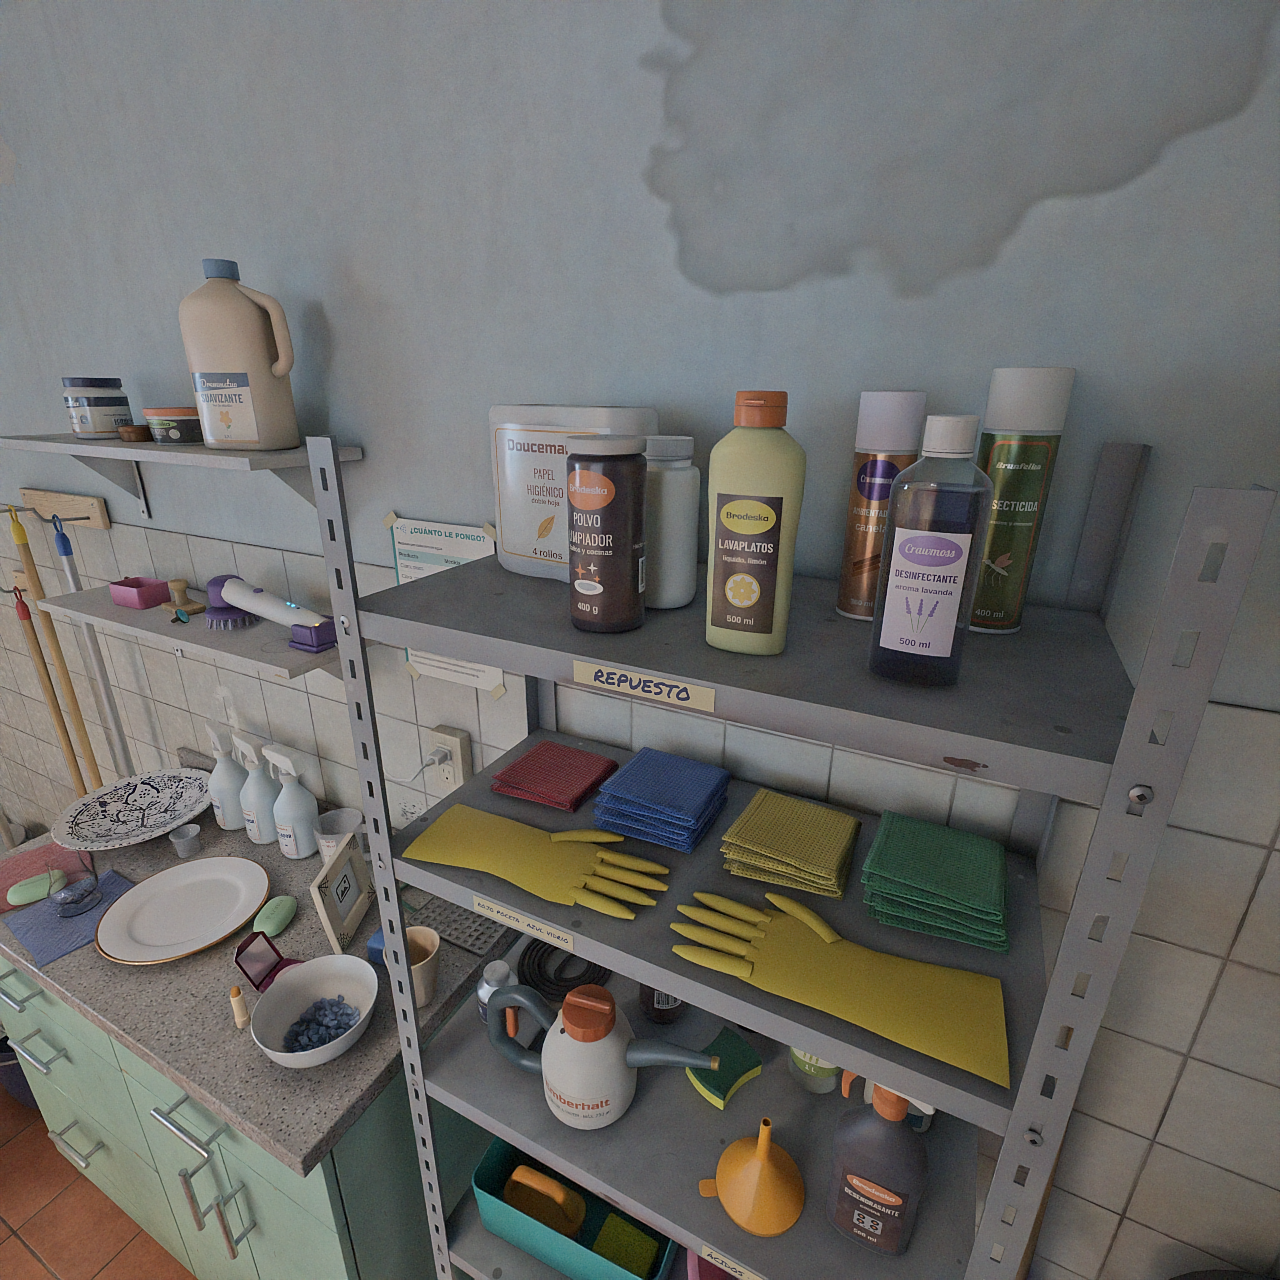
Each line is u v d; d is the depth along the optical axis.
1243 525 0.350
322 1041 0.982
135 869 1.344
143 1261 1.459
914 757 0.470
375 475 1.113
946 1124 0.871
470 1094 0.903
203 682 1.550
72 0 1.094
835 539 0.806
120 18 1.060
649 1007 0.997
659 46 0.730
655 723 1.005
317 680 1.351
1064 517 0.694
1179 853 0.738
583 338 0.873
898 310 0.705
